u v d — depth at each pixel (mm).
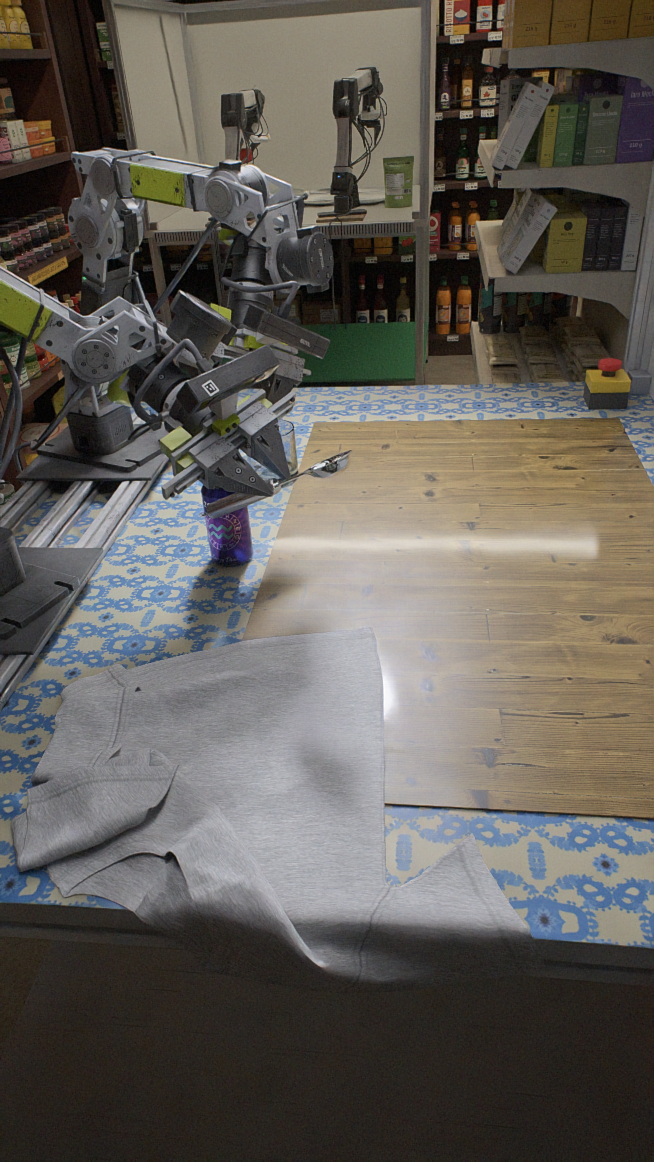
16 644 909
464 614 962
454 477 1278
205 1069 1146
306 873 668
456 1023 1178
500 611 963
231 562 1084
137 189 1042
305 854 684
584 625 930
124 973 1275
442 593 1003
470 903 632
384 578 1040
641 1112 1070
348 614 977
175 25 3697
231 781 755
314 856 681
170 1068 1150
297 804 728
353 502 1226
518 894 642
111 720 827
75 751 801
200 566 1099
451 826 702
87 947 1317
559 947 612
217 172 978
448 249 4311
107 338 865
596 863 662
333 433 1461
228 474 871
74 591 1000
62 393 3146
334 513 1200
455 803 720
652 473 1252
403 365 3730
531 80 2182
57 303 886
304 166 4040
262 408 911
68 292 3182
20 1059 1175
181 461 874
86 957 1302
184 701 841
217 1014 1210
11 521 1195
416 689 853
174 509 1249
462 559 1068
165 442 869
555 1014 1181
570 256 2101
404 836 696
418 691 850
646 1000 1191
